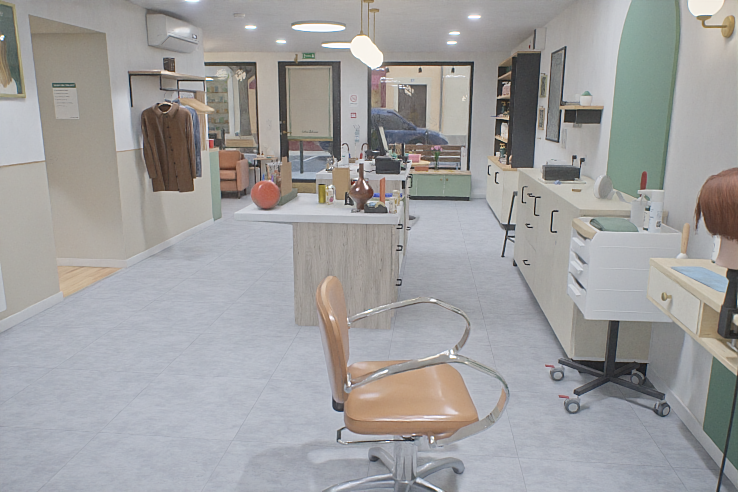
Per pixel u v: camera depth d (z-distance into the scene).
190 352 3.459
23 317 3.950
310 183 9.984
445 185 9.370
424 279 4.995
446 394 1.972
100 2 4.776
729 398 2.285
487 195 8.801
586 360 3.196
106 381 3.083
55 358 3.364
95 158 5.112
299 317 3.886
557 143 5.625
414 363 1.722
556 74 5.709
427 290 4.688
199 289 4.678
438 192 9.405
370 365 2.191
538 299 4.116
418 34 7.273
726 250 1.653
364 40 4.545
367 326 3.852
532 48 7.056
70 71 4.966
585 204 3.157
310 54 9.481
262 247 6.130
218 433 2.593
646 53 3.280
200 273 5.137
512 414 2.771
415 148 10.112
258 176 10.048
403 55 9.384
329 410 2.798
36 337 3.672
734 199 1.573
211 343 3.594
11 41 3.768
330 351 1.750
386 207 3.805
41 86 5.019
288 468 2.342
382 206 3.756
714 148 2.504
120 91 5.119
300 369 3.240
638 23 3.423
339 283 2.160
